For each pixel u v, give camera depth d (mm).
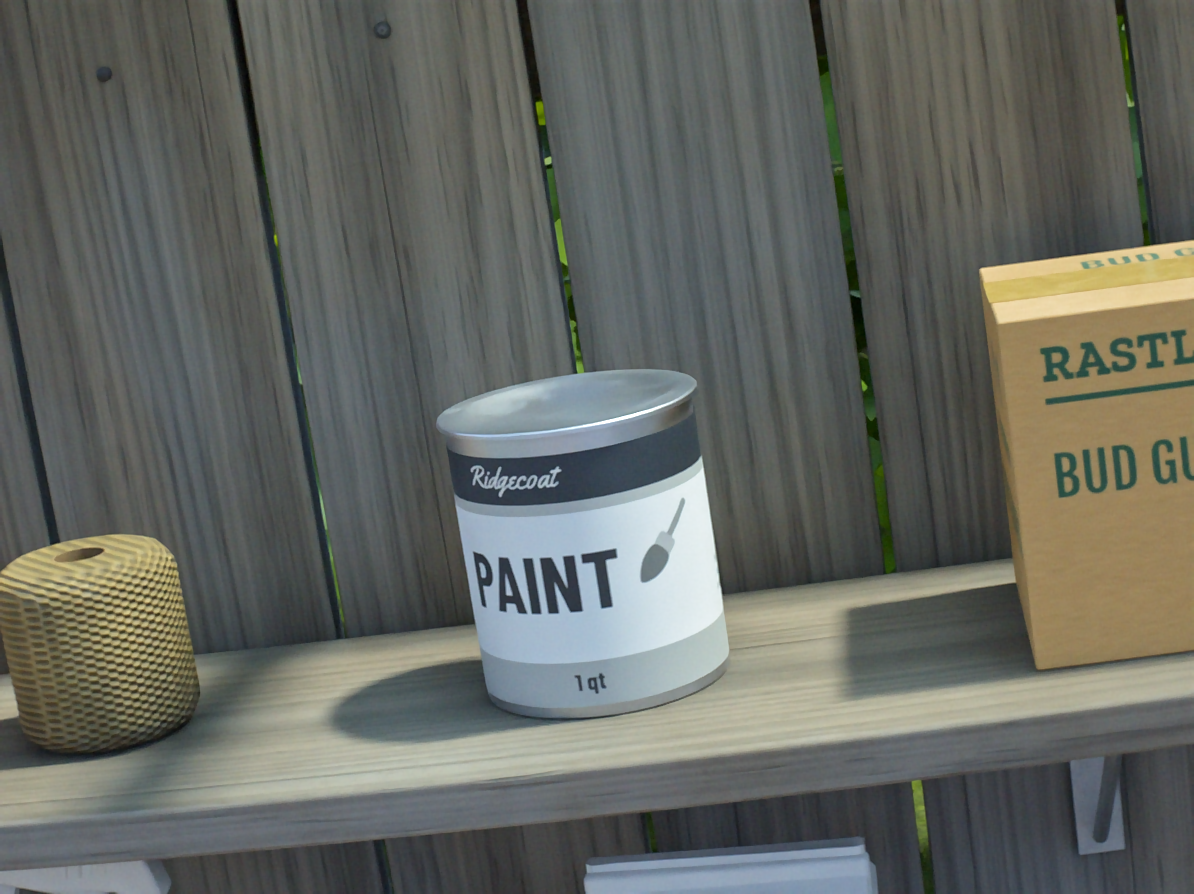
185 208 1178
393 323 1177
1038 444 978
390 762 1010
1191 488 973
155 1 1162
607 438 1009
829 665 1047
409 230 1168
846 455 1165
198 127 1170
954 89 1130
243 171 1172
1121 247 1134
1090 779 1174
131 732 1068
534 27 1145
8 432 1207
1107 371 969
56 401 1201
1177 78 1118
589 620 1019
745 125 1143
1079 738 949
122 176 1178
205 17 1160
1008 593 1106
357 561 1199
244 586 1208
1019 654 1020
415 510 1192
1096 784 1174
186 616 1214
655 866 1091
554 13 1143
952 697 981
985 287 1046
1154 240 1134
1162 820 1180
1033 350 971
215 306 1185
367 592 1202
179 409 1195
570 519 1012
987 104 1129
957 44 1126
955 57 1127
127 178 1178
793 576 1178
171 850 997
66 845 1002
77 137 1177
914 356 1153
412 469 1188
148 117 1172
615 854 1212
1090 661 990
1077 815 1178
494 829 1217
